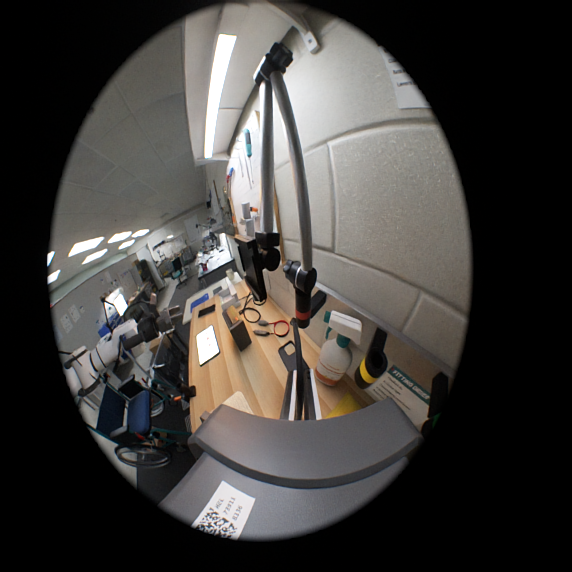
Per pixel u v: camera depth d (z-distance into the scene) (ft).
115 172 1.554
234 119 0.992
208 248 11.849
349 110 0.233
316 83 0.256
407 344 0.228
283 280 1.613
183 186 8.495
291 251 1.229
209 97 0.499
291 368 1.131
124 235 7.482
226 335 1.781
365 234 0.468
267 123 0.333
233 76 0.396
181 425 1.851
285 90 0.243
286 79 0.357
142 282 9.210
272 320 1.831
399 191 0.211
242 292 2.710
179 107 1.695
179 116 2.052
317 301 0.823
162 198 7.821
